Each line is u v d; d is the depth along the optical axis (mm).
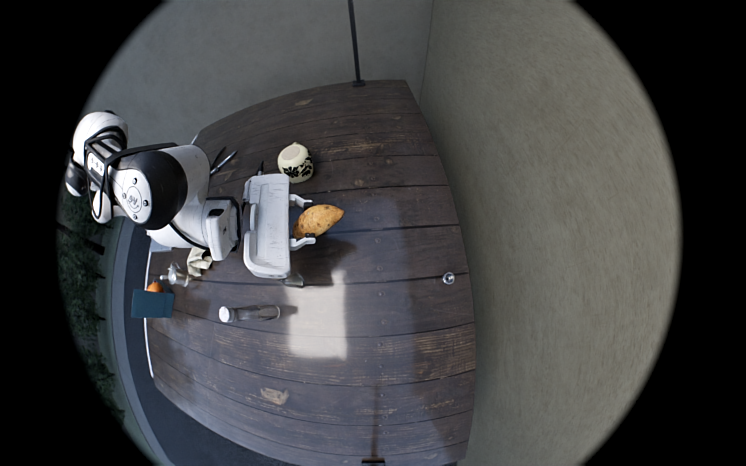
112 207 183
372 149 523
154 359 292
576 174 235
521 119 375
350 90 668
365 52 864
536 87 257
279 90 1062
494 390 519
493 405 485
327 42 757
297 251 427
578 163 220
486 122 563
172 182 119
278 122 617
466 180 842
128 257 1324
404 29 679
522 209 474
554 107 231
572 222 273
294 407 296
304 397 307
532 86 269
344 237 433
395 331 358
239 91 947
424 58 895
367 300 383
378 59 924
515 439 247
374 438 262
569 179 262
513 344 484
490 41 315
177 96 677
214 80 750
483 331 718
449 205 448
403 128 553
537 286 408
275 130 599
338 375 328
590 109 124
